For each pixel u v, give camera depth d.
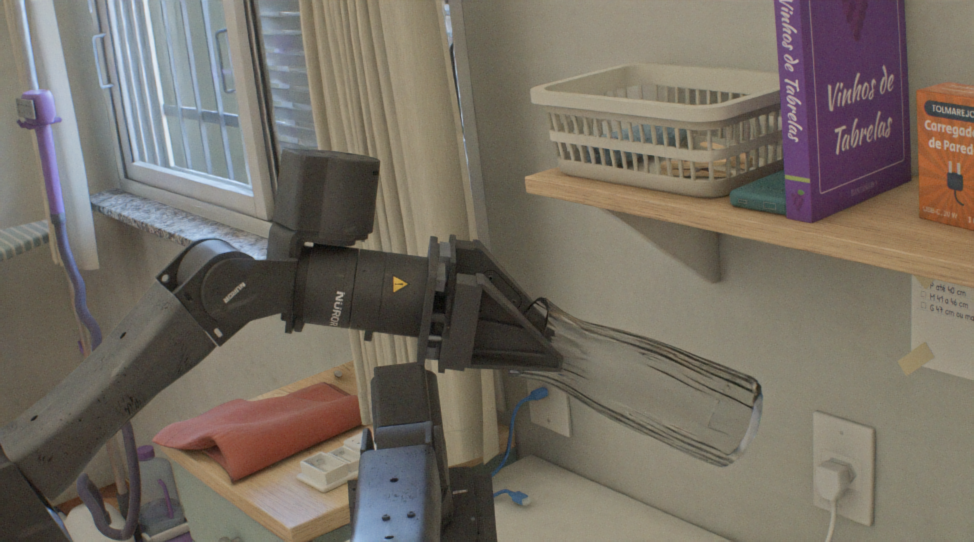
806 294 1.283
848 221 1.014
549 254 1.615
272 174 2.274
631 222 1.270
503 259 1.699
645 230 1.285
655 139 1.140
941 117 0.950
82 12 2.752
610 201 1.185
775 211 1.053
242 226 2.350
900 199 1.058
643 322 1.506
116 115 2.801
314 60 1.597
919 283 1.157
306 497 1.644
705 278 1.360
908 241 0.948
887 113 1.065
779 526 1.414
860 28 1.018
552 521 1.572
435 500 0.881
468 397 1.581
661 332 1.485
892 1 1.043
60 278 3.293
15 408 3.268
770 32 1.218
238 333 2.511
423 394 1.052
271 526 1.611
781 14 0.978
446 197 1.500
